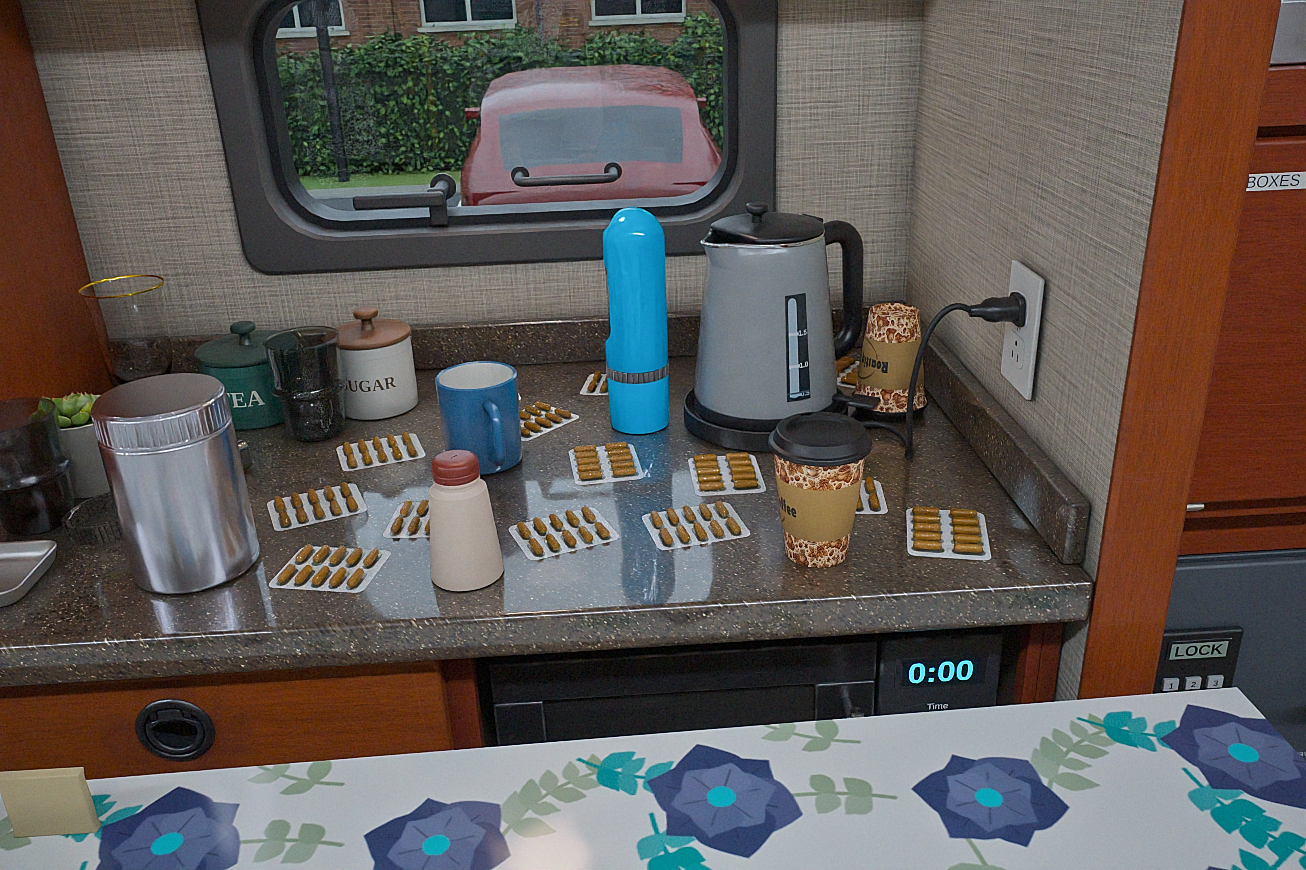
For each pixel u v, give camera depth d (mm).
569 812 756
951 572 892
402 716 915
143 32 1218
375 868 715
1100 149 830
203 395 874
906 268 1378
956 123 1160
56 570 945
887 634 962
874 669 966
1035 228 962
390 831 745
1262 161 897
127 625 861
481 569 888
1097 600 877
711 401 1137
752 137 1292
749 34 1245
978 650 963
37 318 1196
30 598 904
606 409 1237
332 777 797
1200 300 774
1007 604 875
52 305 1229
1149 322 779
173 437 848
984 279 1099
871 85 1284
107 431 844
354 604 878
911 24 1259
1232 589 1109
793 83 1279
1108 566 861
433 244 1323
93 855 734
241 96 1242
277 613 870
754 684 965
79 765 917
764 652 951
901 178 1331
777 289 1071
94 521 1027
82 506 1015
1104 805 745
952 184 1183
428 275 1347
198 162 1278
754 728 831
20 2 1199
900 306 1182
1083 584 873
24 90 1194
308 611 871
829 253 1364
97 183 1281
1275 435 1001
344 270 1333
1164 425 813
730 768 791
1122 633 888
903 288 1388
